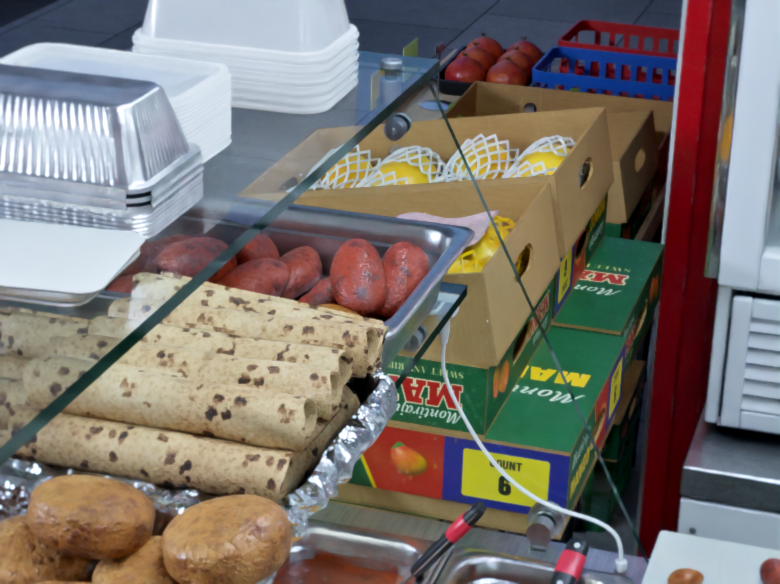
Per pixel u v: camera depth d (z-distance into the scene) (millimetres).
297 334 1323
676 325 2600
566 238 2155
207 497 1225
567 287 2232
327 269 1696
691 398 2659
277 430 1211
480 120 2434
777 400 2155
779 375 2138
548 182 2092
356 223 1679
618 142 3145
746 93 2025
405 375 1534
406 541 1783
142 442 1231
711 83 2486
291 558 1805
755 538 2124
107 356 1046
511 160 2375
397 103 1543
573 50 3704
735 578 1680
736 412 2165
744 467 2121
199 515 1126
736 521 2124
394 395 1406
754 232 2078
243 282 1588
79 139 1213
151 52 1508
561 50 3710
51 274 1125
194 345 1306
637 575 1745
